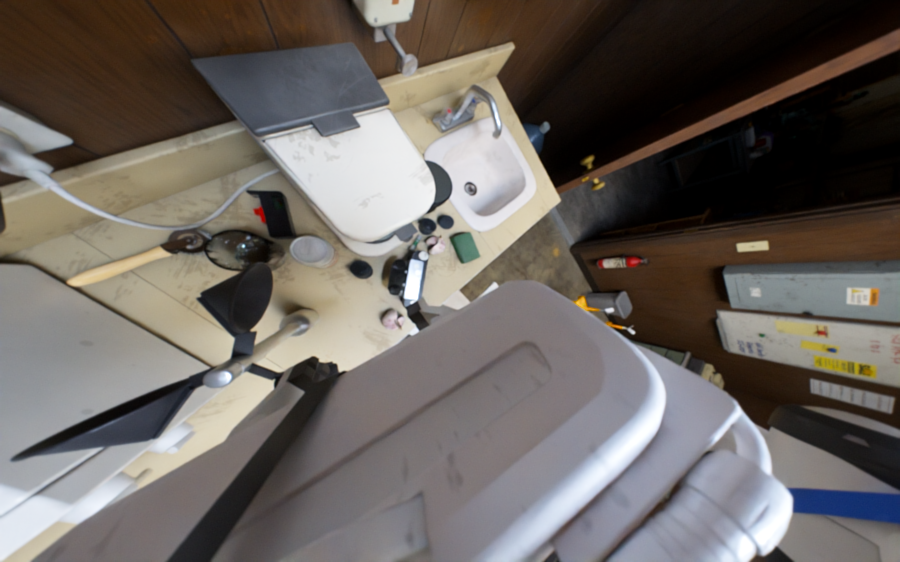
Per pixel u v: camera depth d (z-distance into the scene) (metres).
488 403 0.057
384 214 0.279
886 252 0.957
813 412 0.222
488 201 0.833
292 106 0.223
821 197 2.803
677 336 2.103
